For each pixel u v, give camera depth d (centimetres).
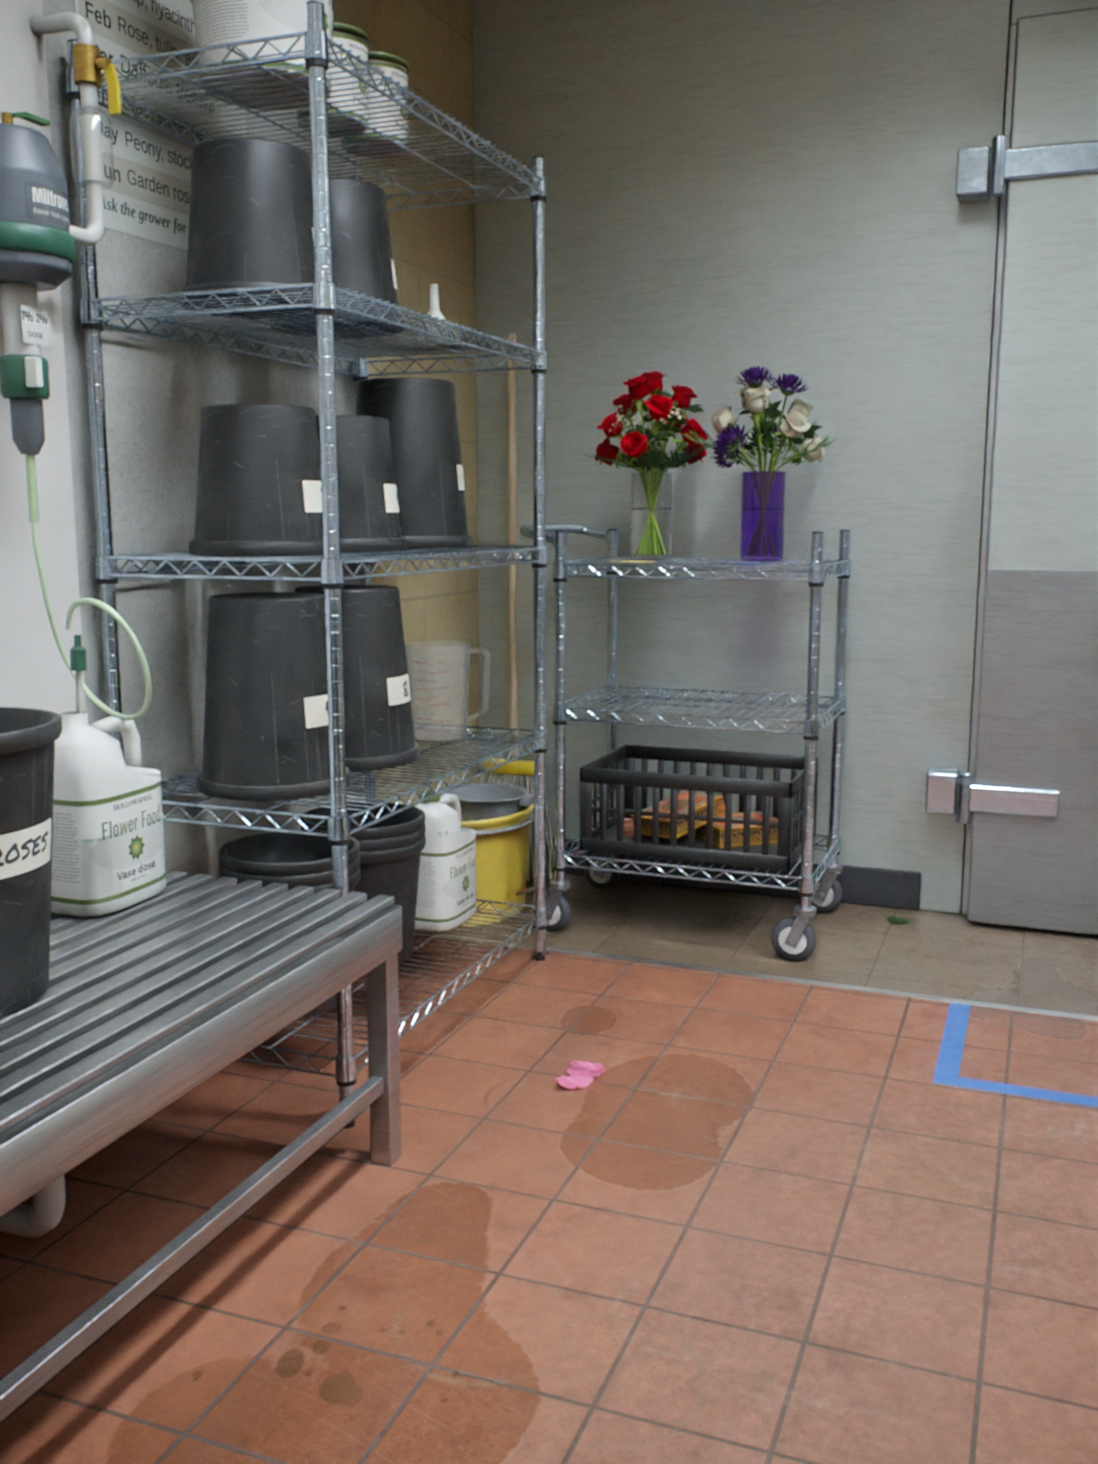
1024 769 304.9
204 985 159.8
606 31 323.3
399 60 238.3
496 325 345.3
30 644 200.3
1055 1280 170.0
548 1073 232.8
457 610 348.0
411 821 249.9
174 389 231.8
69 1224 183.6
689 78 317.8
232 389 247.9
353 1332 159.2
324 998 175.6
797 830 298.8
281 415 208.9
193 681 241.9
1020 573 298.5
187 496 237.0
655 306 329.4
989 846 310.4
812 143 310.0
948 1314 162.8
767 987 275.0
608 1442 140.4
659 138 322.6
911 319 308.1
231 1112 217.8
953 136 298.8
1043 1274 171.4
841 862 334.2
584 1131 210.9
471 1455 138.5
